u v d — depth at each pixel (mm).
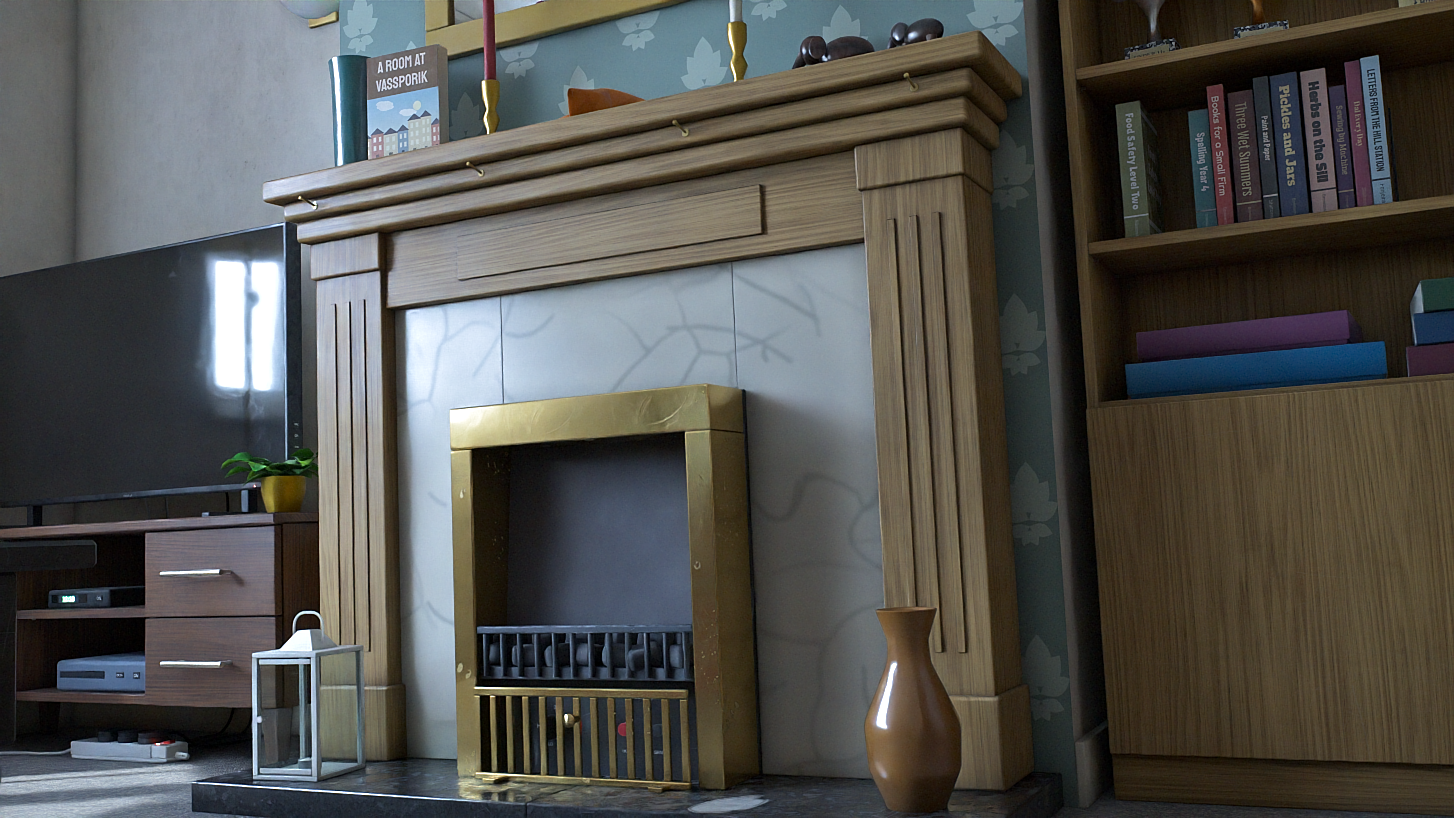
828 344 2061
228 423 2878
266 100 3298
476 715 2132
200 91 3408
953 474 1917
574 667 2079
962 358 1927
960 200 1945
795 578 2058
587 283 2271
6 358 3234
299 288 2862
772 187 2097
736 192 2118
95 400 3077
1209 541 1940
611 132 2150
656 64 2375
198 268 2955
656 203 2184
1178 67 2062
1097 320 2094
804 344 2080
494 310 2356
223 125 3361
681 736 1963
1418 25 1924
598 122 2153
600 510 2191
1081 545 2120
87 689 2808
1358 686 1838
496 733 2113
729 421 2057
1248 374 1960
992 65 1919
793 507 2068
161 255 3012
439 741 2343
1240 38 1993
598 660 2083
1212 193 2051
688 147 2131
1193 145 2069
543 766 2068
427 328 2422
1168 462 1974
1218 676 1921
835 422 2047
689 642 2034
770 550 2081
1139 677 1970
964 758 1868
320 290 2500
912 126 1956
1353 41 1979
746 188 2111
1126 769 1989
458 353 2386
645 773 2072
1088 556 2159
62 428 3122
